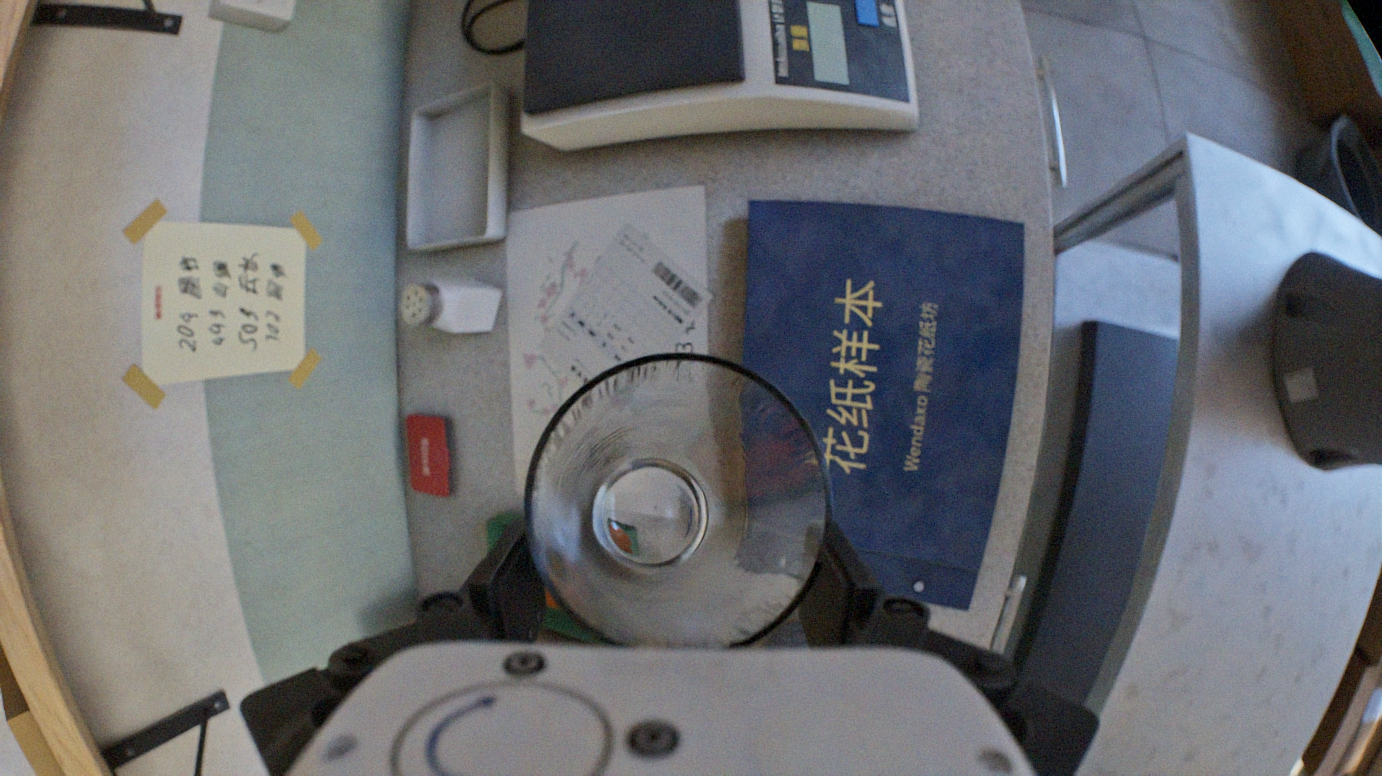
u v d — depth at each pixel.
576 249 0.483
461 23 0.467
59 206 0.259
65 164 0.250
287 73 0.407
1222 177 0.216
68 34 0.193
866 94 0.286
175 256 0.369
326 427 0.564
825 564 0.124
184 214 0.368
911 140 0.320
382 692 0.073
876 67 0.277
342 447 0.588
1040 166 0.272
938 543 0.369
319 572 0.579
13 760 0.249
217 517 0.459
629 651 0.083
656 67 0.319
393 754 0.059
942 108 0.298
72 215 0.273
